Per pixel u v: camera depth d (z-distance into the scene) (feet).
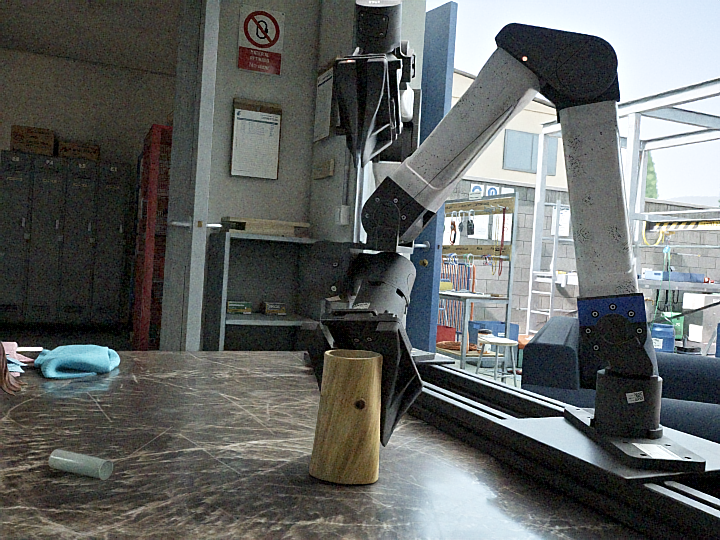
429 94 9.475
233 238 9.415
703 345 32.907
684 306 35.110
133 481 1.970
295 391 3.422
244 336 9.941
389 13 2.615
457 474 2.230
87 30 20.688
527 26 2.198
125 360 4.020
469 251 19.363
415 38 8.383
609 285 2.149
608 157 2.181
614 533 1.806
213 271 9.296
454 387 3.526
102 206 22.928
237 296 9.878
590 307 2.164
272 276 10.075
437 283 9.261
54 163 22.297
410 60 2.897
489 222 31.141
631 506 1.872
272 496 1.920
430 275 9.264
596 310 2.157
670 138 32.050
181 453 2.268
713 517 1.617
